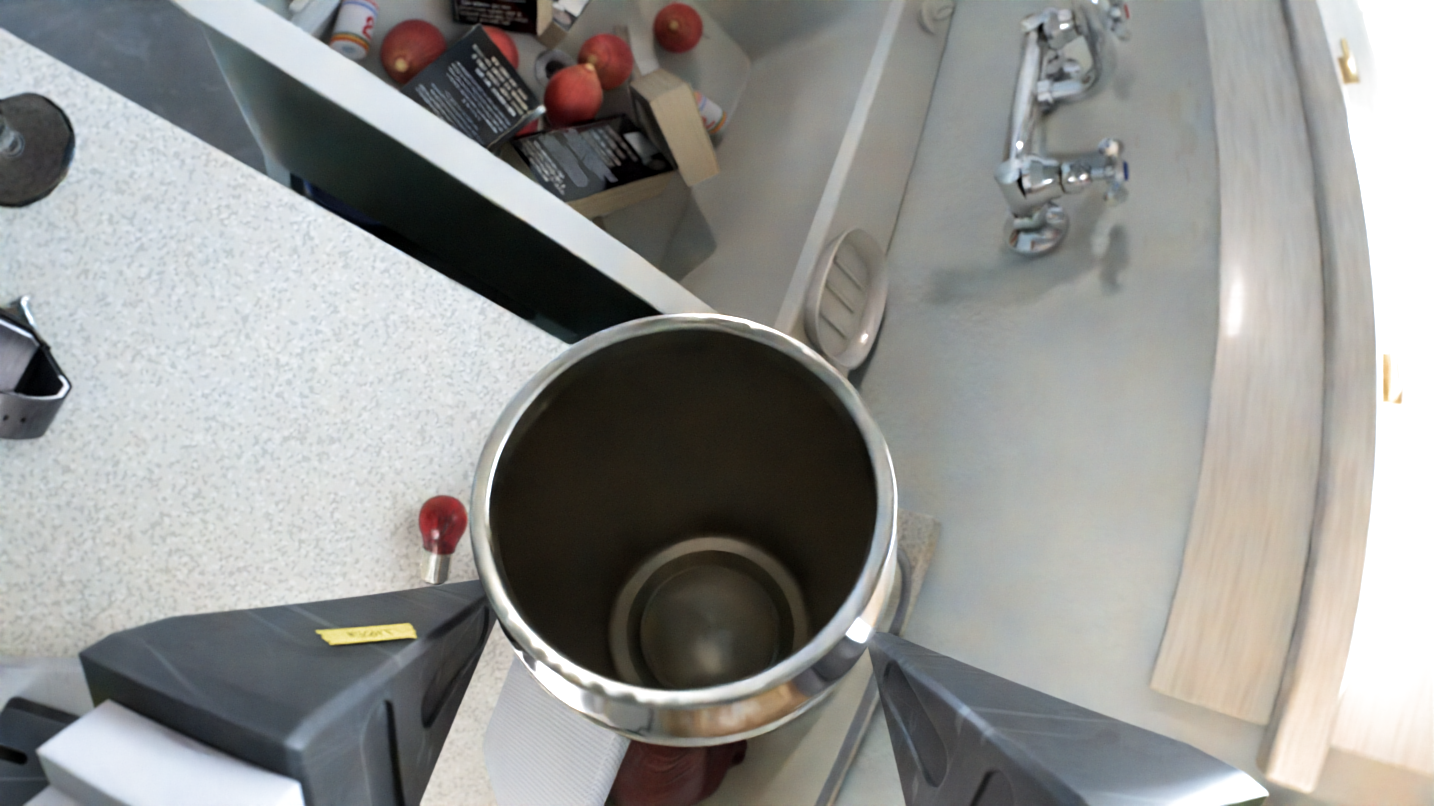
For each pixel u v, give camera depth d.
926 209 0.520
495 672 0.286
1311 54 0.235
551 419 0.099
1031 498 0.349
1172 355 0.306
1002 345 0.409
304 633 0.052
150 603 0.176
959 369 0.430
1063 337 0.372
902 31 0.522
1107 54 0.313
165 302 0.173
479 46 0.441
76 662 0.151
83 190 0.145
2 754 0.121
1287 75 0.268
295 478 0.215
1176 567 0.263
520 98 0.475
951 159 0.519
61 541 0.151
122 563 0.168
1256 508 0.230
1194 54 0.345
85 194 0.146
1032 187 0.357
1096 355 0.348
